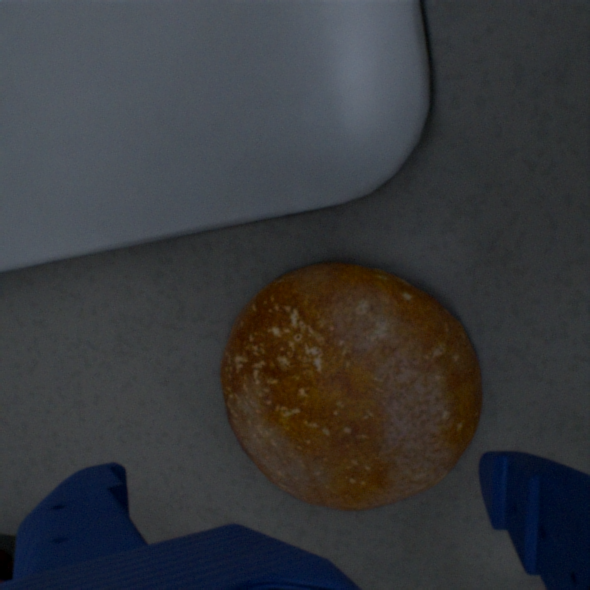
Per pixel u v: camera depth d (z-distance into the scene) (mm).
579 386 148
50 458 179
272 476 153
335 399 137
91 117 124
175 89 120
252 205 126
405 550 172
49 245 135
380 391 135
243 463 170
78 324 162
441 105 131
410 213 140
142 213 130
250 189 125
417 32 111
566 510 77
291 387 139
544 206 135
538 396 150
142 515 181
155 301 156
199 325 157
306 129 119
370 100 116
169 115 122
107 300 158
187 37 117
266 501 173
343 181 122
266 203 125
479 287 143
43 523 75
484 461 102
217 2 114
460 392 138
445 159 135
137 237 132
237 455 169
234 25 115
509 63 126
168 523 181
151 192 128
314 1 111
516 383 150
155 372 164
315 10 112
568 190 133
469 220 138
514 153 132
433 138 133
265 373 140
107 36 119
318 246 145
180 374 163
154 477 176
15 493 185
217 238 148
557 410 151
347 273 138
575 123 128
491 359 149
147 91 121
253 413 145
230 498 174
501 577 170
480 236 139
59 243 135
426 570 173
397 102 115
